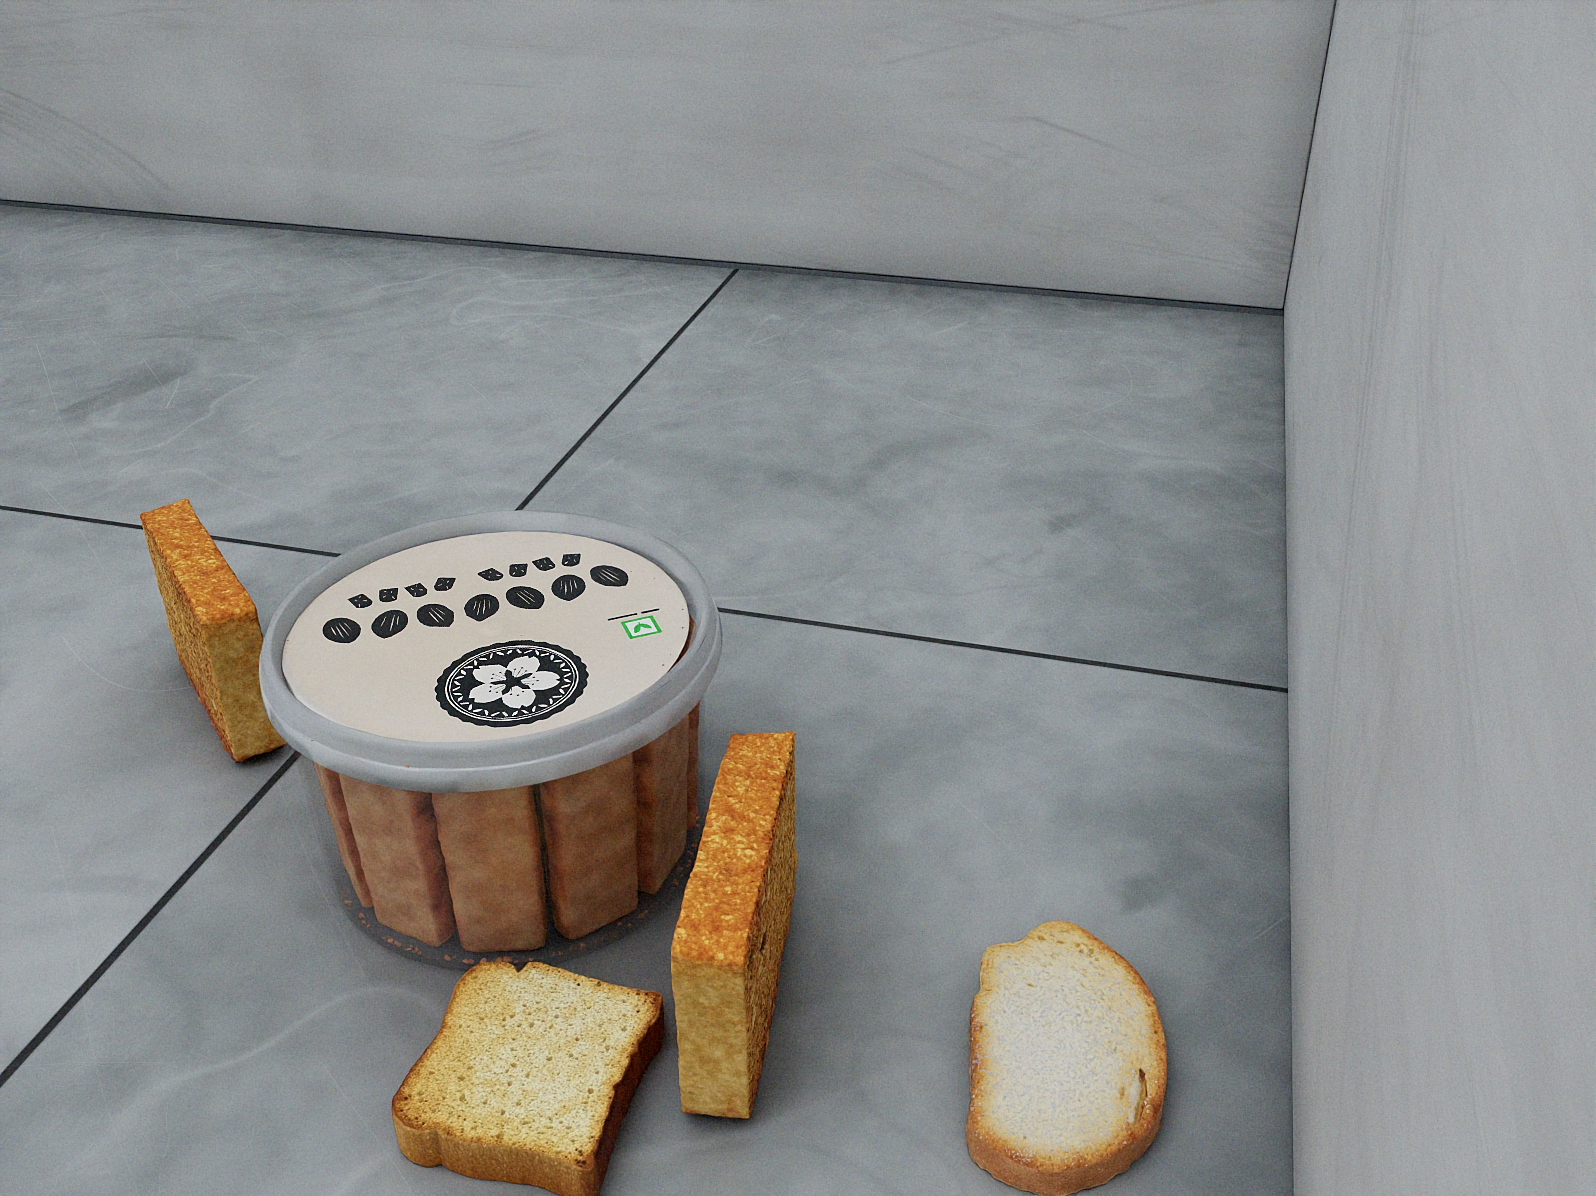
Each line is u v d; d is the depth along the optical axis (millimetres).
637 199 1050
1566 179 254
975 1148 418
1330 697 469
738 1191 412
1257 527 731
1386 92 545
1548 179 267
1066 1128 416
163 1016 468
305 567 705
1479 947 241
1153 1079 429
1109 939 493
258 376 900
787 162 1008
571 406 859
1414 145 450
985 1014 451
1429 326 376
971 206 989
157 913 507
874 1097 439
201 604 543
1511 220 294
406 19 1029
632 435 825
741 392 874
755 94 990
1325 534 546
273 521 744
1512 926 223
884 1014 466
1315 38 883
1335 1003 377
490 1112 417
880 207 1006
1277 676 622
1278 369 897
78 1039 460
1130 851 530
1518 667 241
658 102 1011
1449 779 281
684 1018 409
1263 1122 430
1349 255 597
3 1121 434
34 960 489
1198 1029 460
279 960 488
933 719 598
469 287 1029
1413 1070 277
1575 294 237
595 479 780
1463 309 333
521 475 785
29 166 1174
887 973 481
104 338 954
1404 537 370
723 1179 415
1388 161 510
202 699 603
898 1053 453
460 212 1093
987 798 556
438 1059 433
